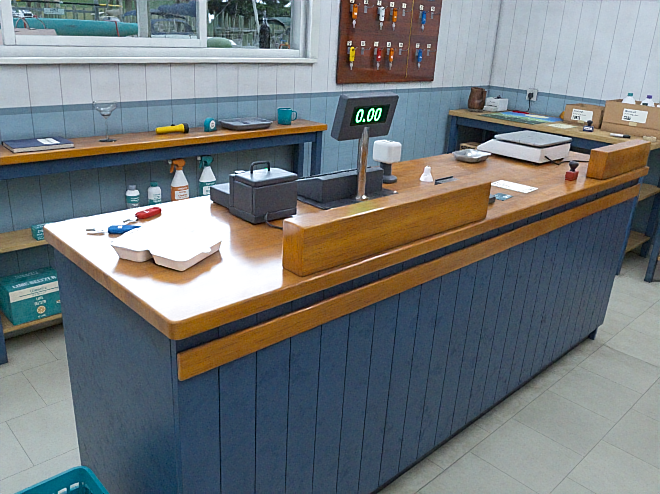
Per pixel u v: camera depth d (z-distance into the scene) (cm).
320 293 133.8
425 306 167.7
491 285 193.2
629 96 395.7
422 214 150.4
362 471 170.5
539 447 217.0
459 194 160.0
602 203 239.3
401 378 170.2
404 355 167.6
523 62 461.2
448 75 443.9
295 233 124.0
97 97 265.1
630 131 381.3
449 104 455.7
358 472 169.1
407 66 404.6
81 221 151.9
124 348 128.4
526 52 457.7
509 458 210.4
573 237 231.5
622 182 244.2
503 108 459.7
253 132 302.4
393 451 180.0
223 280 122.3
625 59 406.2
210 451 123.9
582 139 381.8
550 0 435.4
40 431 209.7
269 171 162.8
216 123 313.5
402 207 143.5
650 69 396.0
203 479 124.9
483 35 460.4
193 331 107.3
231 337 116.7
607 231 257.7
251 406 128.7
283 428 138.9
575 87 435.7
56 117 255.2
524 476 202.1
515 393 249.5
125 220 151.8
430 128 447.6
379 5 368.7
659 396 252.6
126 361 129.2
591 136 374.3
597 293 273.7
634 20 396.7
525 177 228.5
